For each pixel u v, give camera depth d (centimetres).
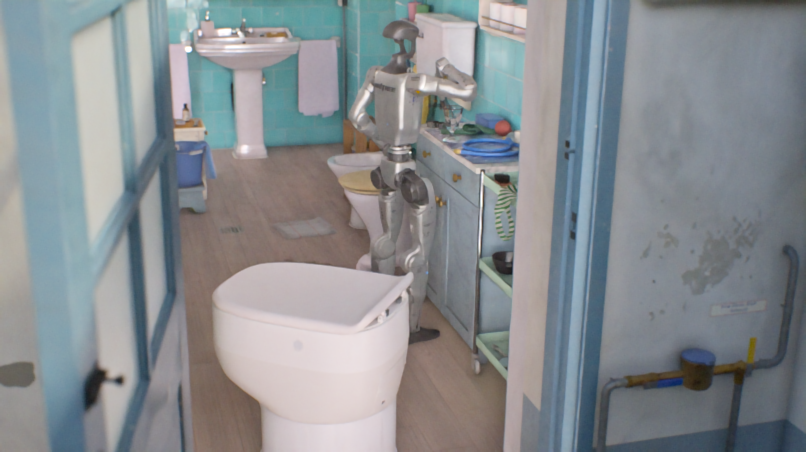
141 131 164.0
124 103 143.1
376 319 283.5
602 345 241.9
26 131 97.6
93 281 114.7
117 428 137.4
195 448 326.6
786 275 251.7
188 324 423.6
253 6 706.6
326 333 275.5
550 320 248.6
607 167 225.7
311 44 717.6
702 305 246.9
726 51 226.8
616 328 241.6
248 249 517.9
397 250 494.7
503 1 416.1
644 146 228.2
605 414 242.3
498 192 342.8
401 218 416.1
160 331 175.7
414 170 395.5
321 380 280.2
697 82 227.1
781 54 231.2
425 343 408.7
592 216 228.9
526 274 270.6
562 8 236.8
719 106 230.7
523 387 278.7
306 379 281.6
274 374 285.2
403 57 381.8
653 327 244.7
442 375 380.8
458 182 387.3
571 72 223.9
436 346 406.0
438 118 527.0
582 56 220.9
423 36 484.6
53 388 106.4
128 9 153.5
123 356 143.2
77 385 106.6
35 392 204.4
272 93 729.6
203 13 698.1
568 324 238.4
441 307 420.8
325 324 275.2
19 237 193.9
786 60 232.1
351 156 561.6
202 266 492.3
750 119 234.3
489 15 416.2
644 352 246.2
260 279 306.3
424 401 360.3
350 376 279.1
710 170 235.4
